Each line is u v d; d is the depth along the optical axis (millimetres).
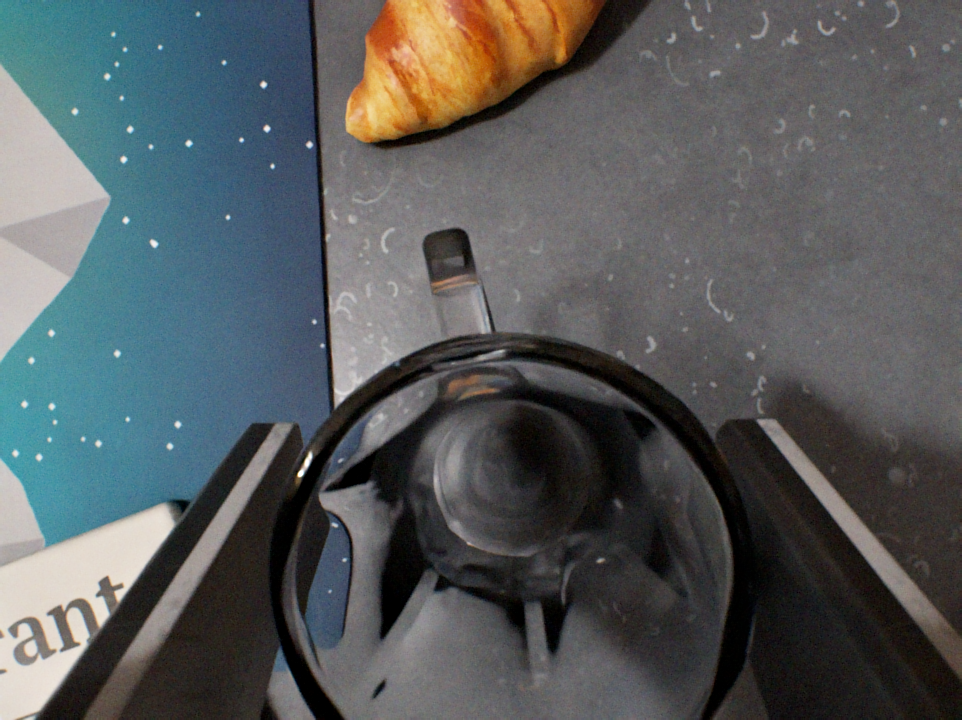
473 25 157
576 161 185
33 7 193
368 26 190
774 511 75
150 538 177
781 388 180
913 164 180
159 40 190
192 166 189
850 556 65
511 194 186
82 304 189
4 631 179
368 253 188
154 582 64
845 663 59
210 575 66
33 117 192
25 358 190
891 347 179
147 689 54
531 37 165
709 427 181
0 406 190
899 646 55
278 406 185
